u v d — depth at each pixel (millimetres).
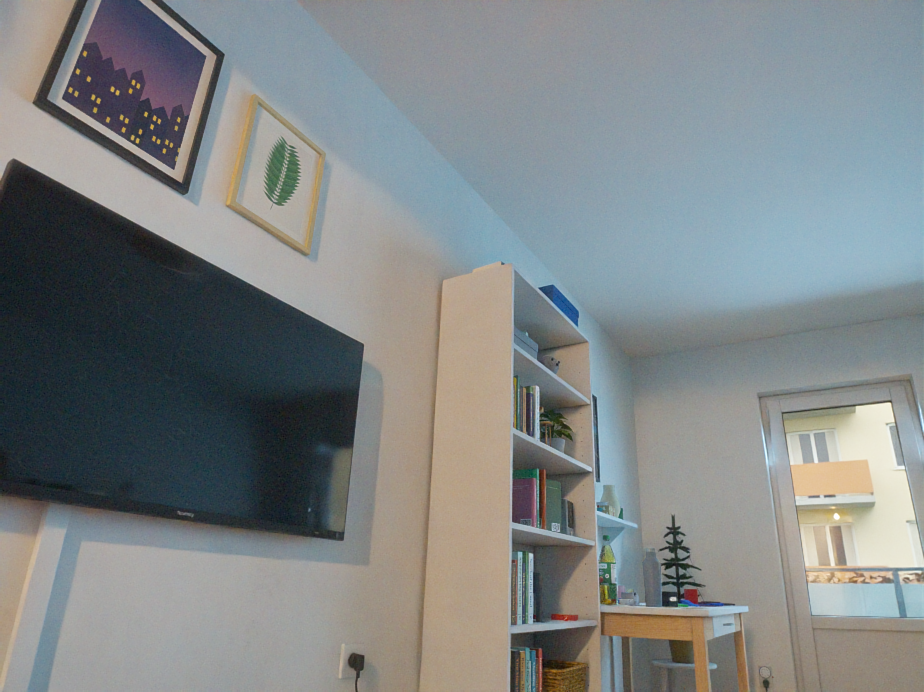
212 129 1490
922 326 3669
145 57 1342
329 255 1799
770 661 3499
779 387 3991
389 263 2061
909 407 3664
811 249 3070
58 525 1031
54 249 1058
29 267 1017
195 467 1234
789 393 4060
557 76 2100
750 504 3845
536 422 2249
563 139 2397
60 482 1006
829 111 2188
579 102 2209
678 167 2524
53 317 1039
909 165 2437
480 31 1938
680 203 2758
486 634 1753
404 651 1798
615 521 3170
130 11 1325
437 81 2142
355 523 1708
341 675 1554
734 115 2233
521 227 2995
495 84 2145
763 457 3899
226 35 1577
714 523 3918
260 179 1594
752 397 4060
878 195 2632
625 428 4190
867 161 2429
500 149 2467
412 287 2160
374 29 1944
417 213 2270
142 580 1160
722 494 3953
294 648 1449
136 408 1145
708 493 4000
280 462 1431
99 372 1095
